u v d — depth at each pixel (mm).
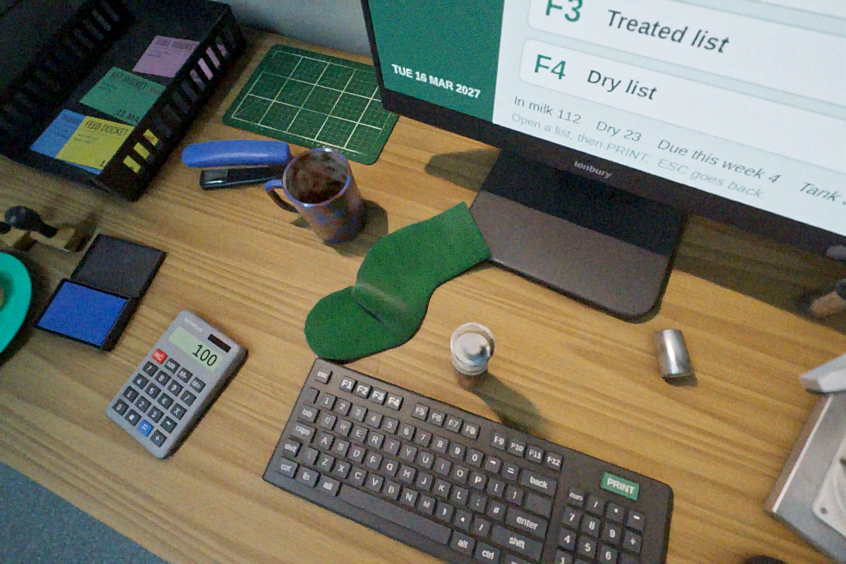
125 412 451
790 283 461
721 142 304
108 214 568
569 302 473
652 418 421
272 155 527
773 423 411
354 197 470
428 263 494
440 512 386
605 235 481
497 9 301
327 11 619
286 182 456
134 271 528
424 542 382
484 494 393
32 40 649
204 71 651
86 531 1103
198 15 656
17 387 485
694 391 427
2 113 590
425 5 325
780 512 369
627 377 437
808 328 442
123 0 689
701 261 479
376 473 406
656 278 456
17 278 523
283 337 483
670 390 429
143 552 1074
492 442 405
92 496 434
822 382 137
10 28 621
